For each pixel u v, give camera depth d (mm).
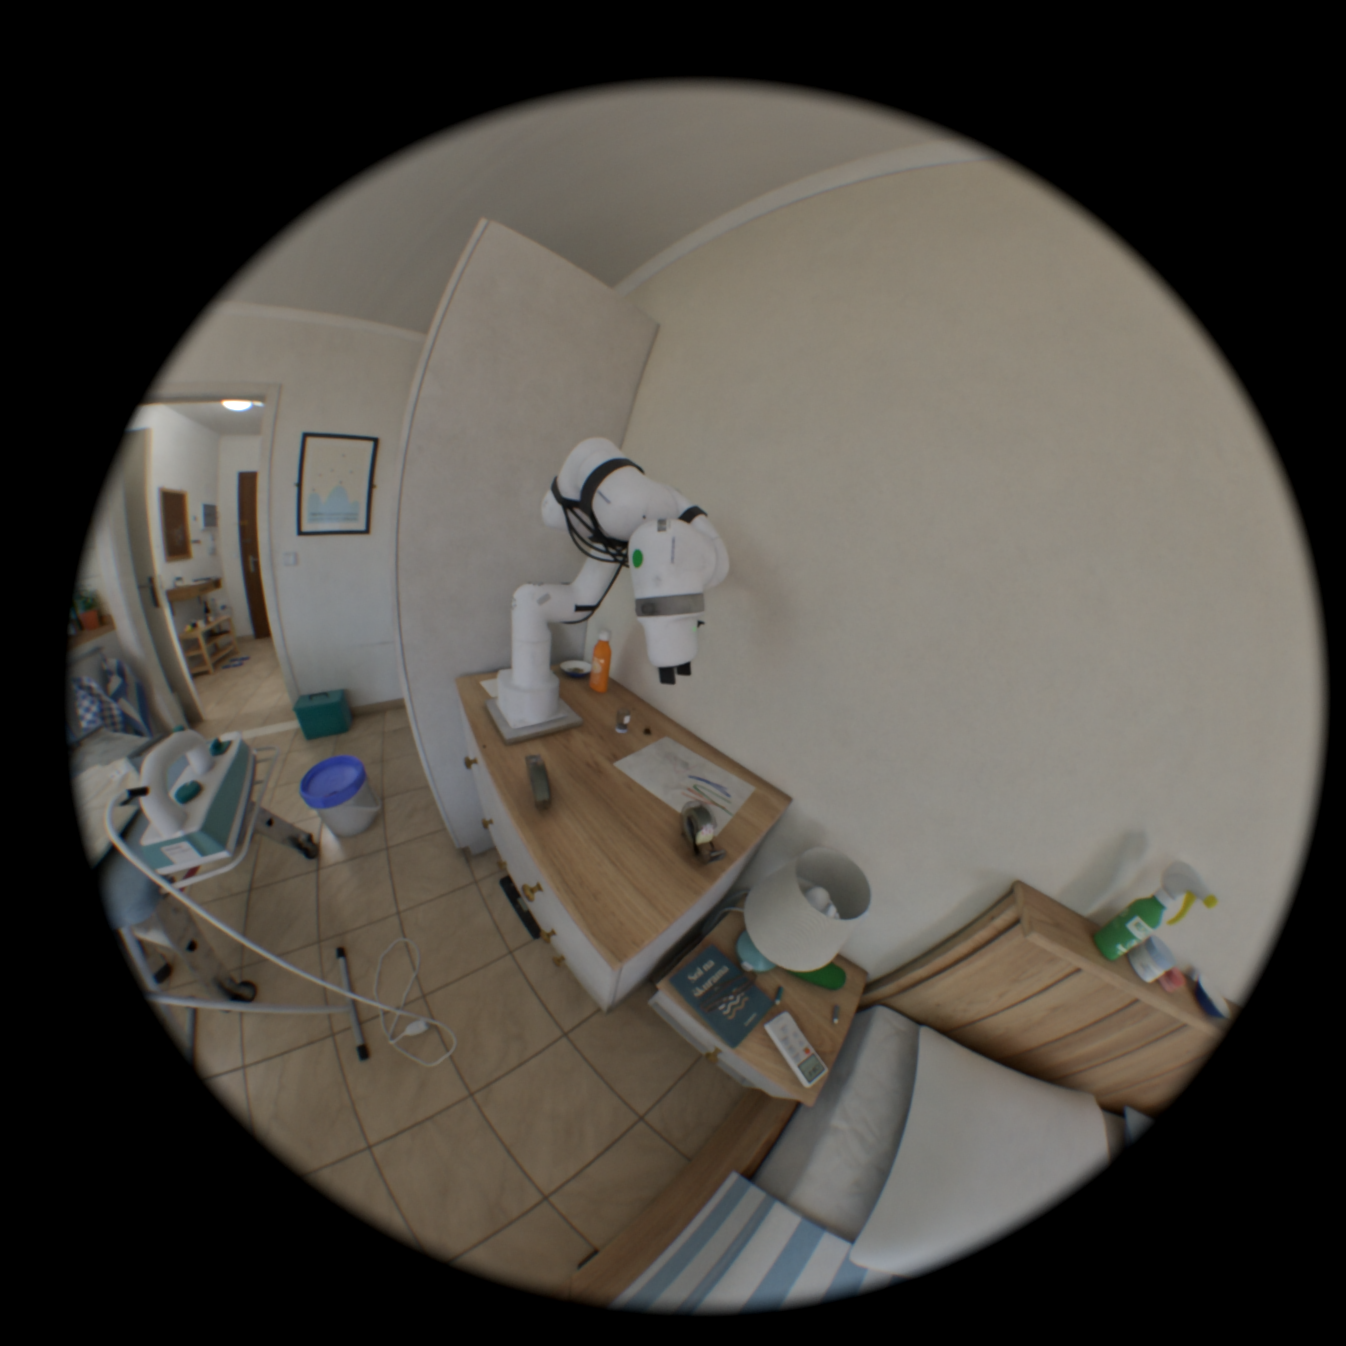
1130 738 160
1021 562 245
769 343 363
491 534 585
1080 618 201
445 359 268
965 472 259
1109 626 172
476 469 473
